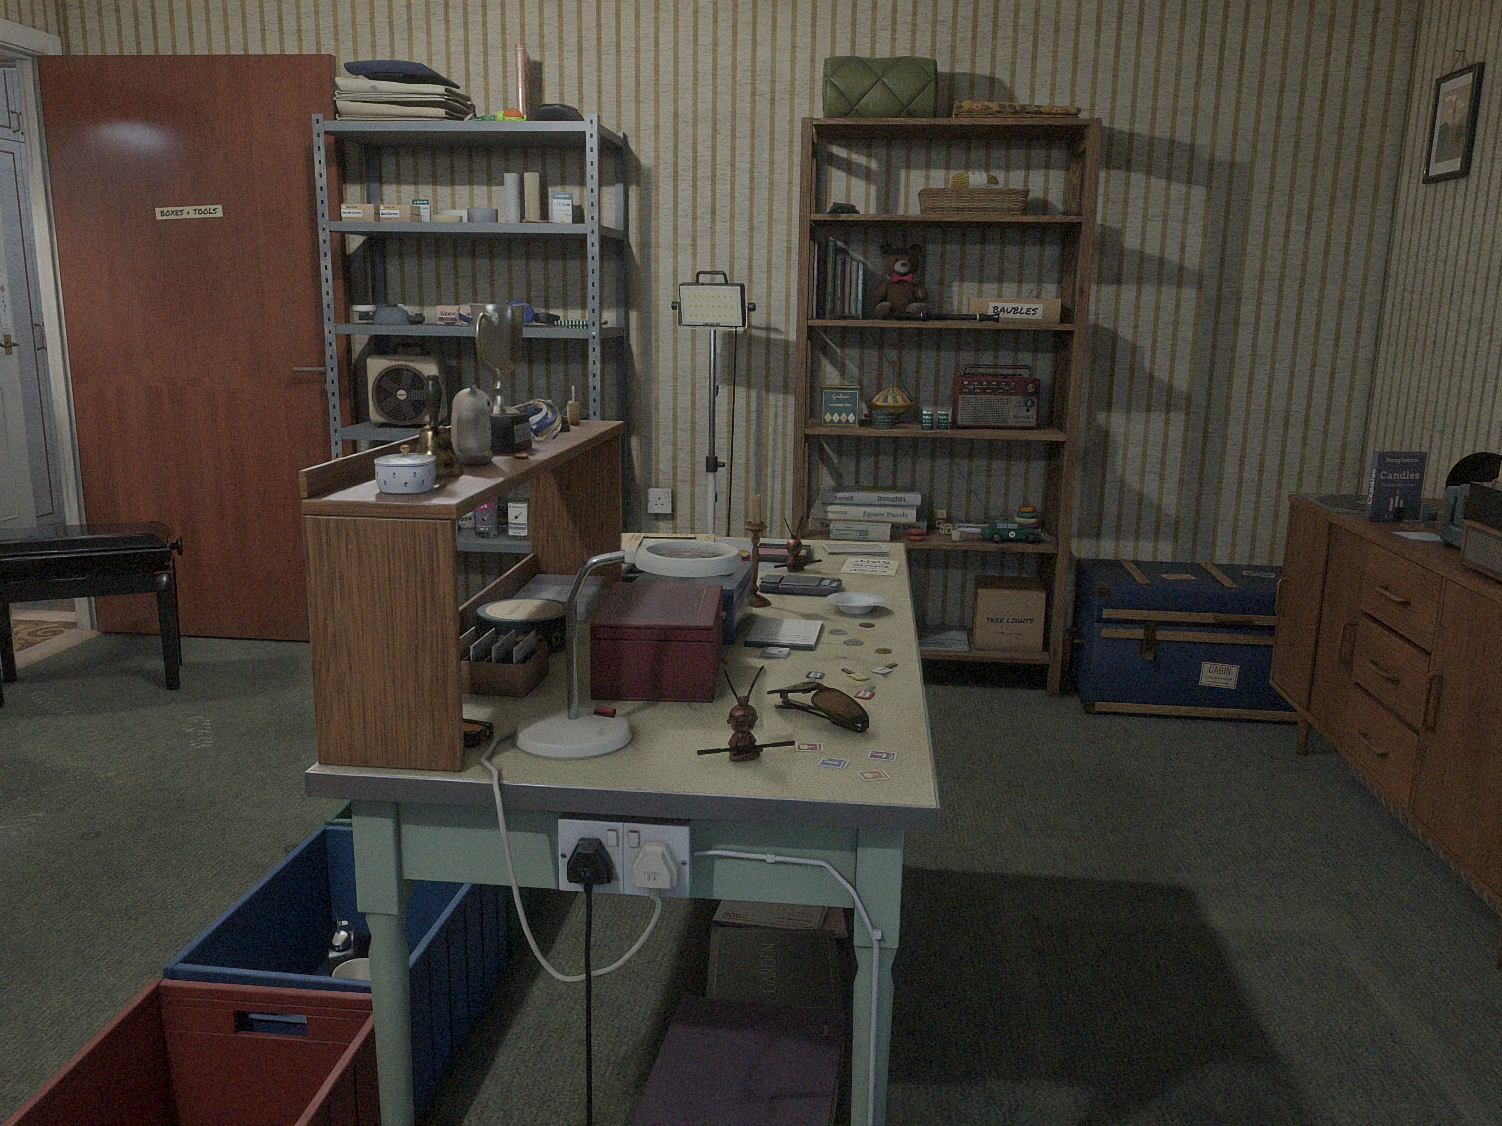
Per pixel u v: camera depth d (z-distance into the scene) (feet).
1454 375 11.252
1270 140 12.664
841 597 6.748
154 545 12.337
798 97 13.056
